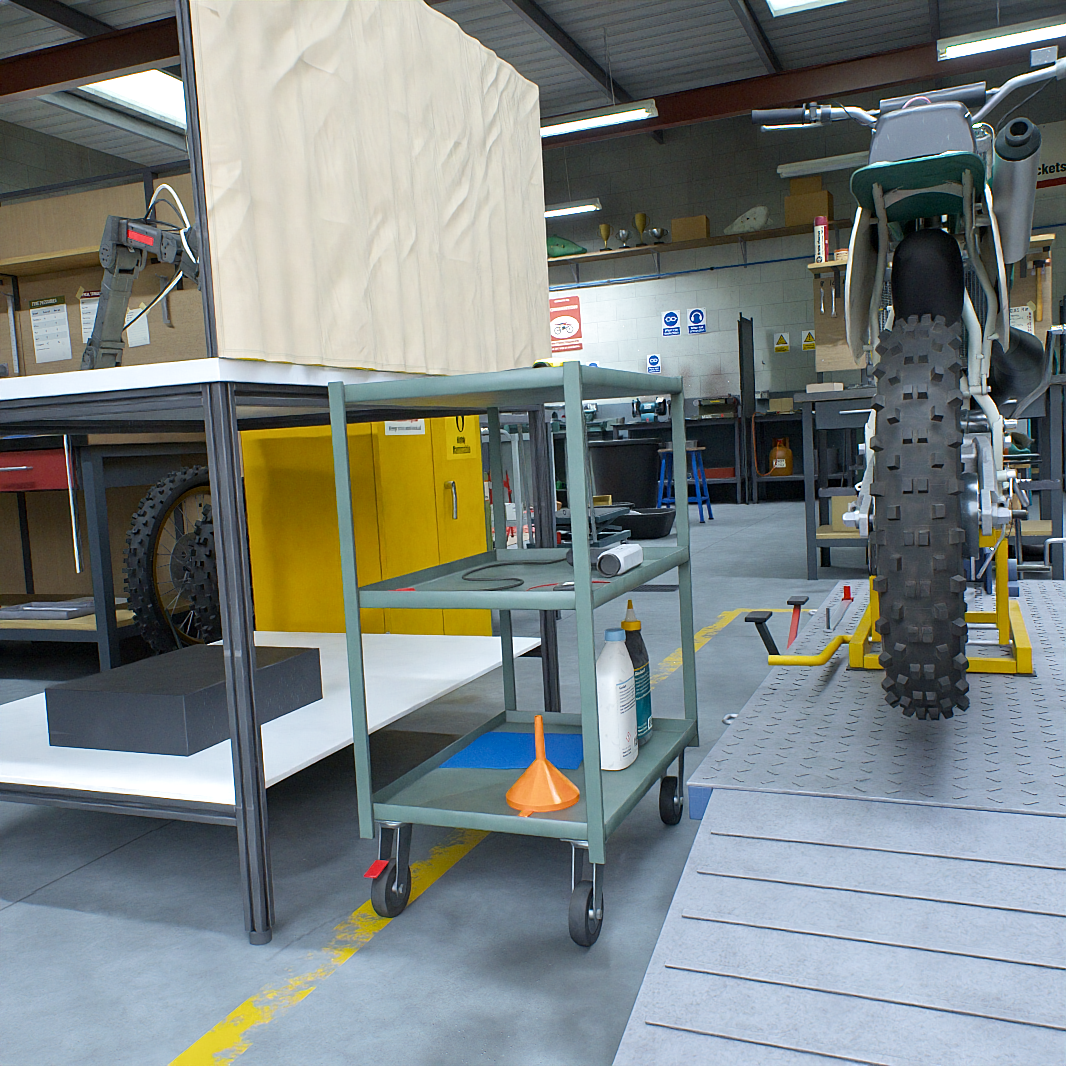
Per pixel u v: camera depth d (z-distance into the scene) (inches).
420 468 125.21
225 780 65.86
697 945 50.26
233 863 75.77
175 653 87.01
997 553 89.39
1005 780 61.43
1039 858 52.84
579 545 57.75
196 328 156.11
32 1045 53.86
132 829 84.14
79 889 72.97
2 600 167.76
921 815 57.44
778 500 423.86
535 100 101.45
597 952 59.59
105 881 74.05
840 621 113.38
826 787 61.58
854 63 350.10
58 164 404.77
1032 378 93.98
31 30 306.67
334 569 120.25
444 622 129.85
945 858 53.78
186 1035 53.73
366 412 111.47
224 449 60.24
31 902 71.36
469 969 58.51
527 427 453.98
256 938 62.88
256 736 62.43
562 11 311.11
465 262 86.89
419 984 57.22
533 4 304.67
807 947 49.12
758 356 429.32
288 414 112.70
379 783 91.78
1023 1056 41.93
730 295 431.23
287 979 58.66
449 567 77.04
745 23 313.40
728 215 428.41
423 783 71.39
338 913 66.53
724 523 331.81
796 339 422.91
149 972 60.53
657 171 437.77
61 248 166.34
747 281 428.07
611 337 452.44
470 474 137.89
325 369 68.93
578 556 57.84
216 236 59.02
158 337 158.97
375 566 118.10
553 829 60.45
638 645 77.23
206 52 58.37
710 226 431.61
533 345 100.15
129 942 64.45
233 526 60.77
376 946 61.84
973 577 66.03
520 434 235.75
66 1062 52.13
